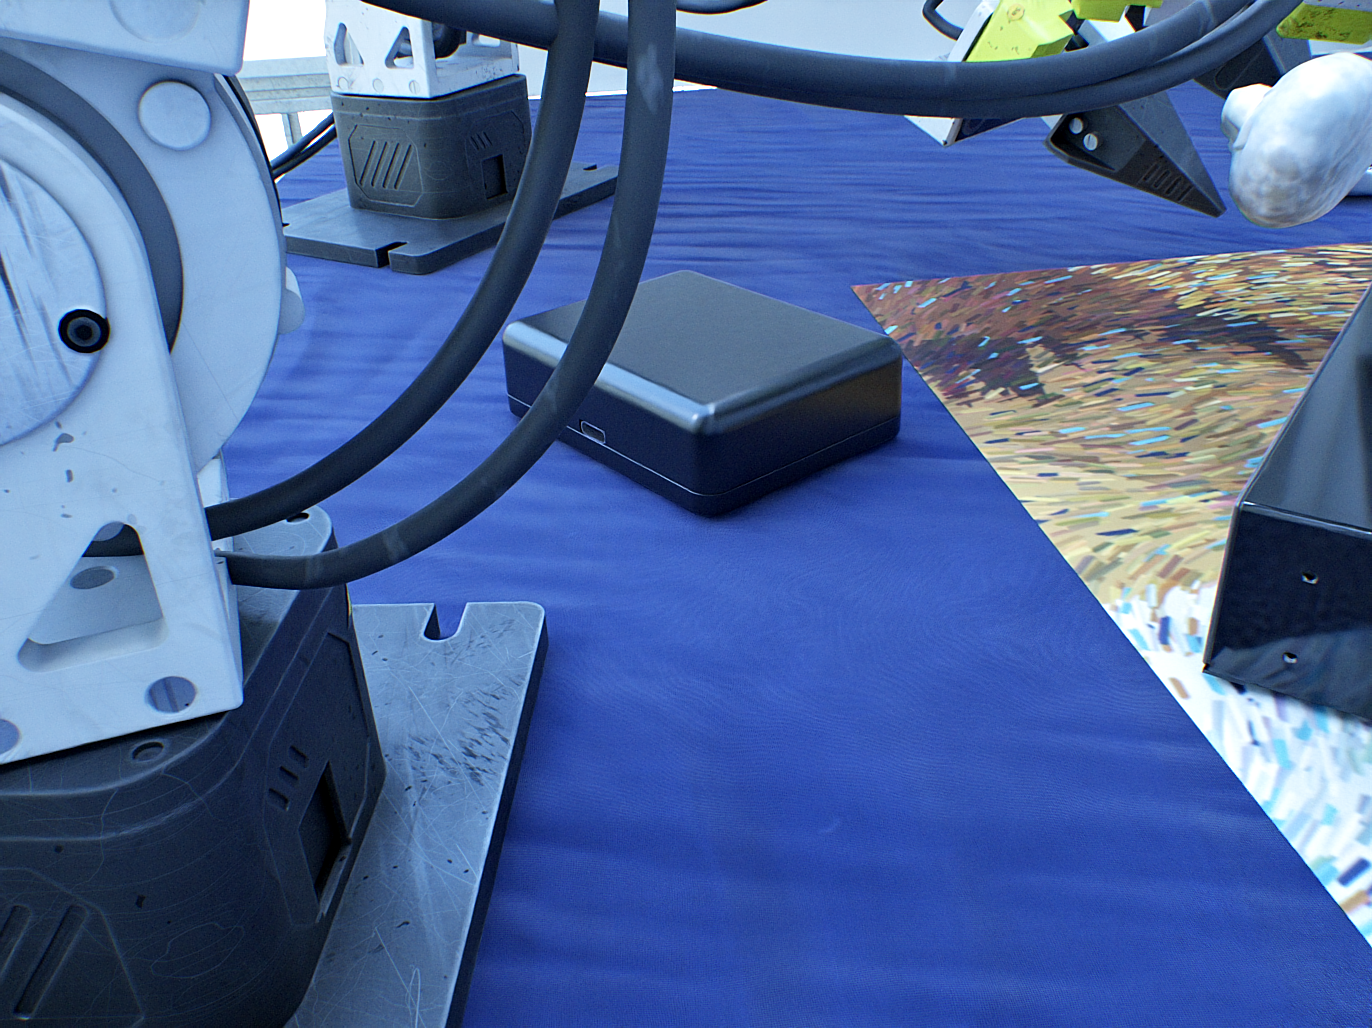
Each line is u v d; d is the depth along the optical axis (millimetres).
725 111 860
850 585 312
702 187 675
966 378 425
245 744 174
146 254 143
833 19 944
